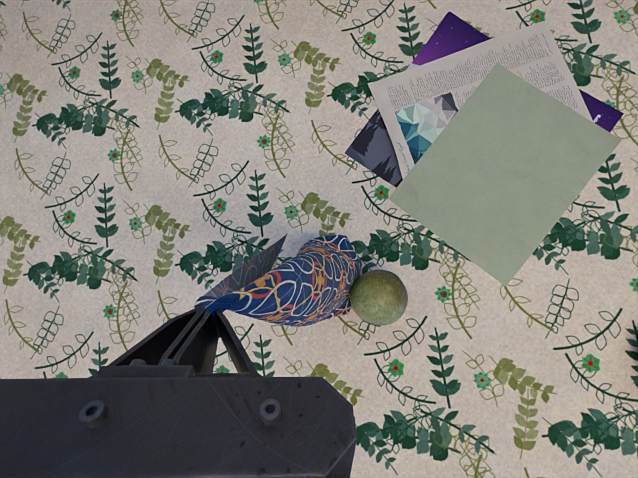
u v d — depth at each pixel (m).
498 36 0.526
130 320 0.532
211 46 0.580
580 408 0.454
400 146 0.517
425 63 0.537
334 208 0.522
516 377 0.467
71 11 0.617
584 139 0.496
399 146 0.517
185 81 0.576
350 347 0.494
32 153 0.588
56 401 0.074
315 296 0.277
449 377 0.475
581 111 0.502
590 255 0.477
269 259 0.347
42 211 0.572
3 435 0.068
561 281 0.476
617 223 0.479
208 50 0.579
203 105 0.567
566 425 0.453
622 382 0.453
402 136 0.523
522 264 0.483
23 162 0.587
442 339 0.482
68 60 0.604
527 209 0.492
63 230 0.564
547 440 0.453
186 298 0.528
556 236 0.485
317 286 0.274
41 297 0.552
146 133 0.571
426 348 0.483
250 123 0.555
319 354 0.497
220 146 0.555
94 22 0.609
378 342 0.491
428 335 0.485
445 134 0.516
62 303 0.547
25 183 0.582
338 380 0.489
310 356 0.498
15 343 0.547
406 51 0.543
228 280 0.225
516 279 0.483
